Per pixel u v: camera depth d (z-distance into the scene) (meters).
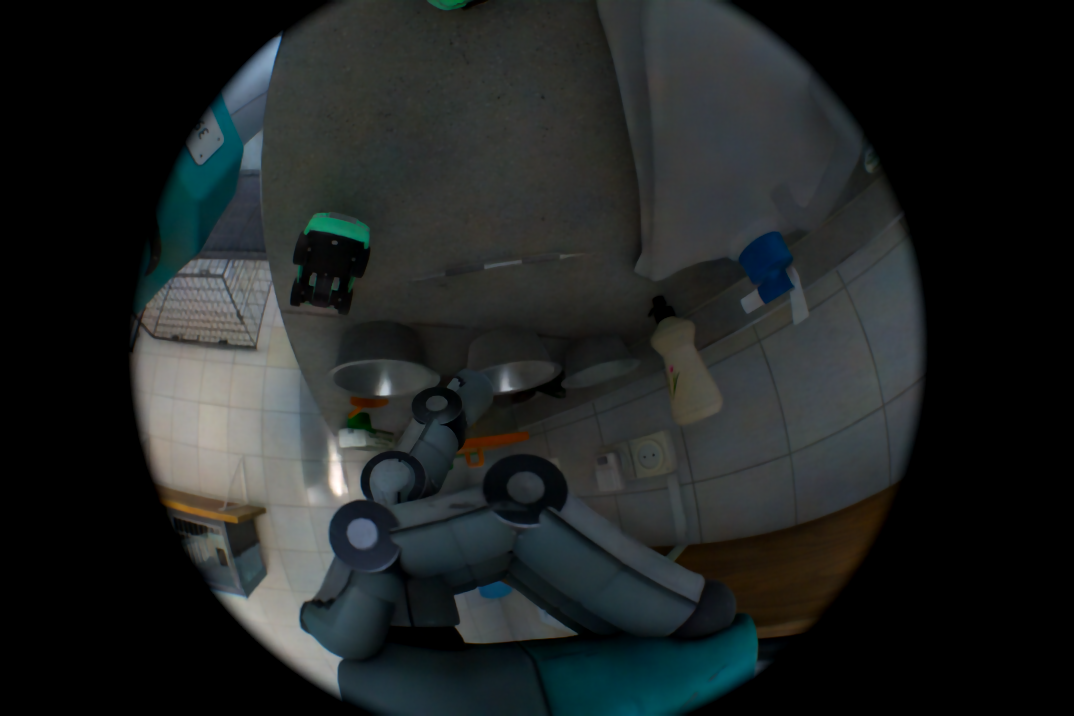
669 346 0.319
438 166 0.136
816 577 0.084
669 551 0.386
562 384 0.470
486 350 0.341
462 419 0.082
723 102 0.064
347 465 0.901
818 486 0.205
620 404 0.576
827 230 0.204
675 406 0.300
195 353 0.542
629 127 0.121
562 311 0.345
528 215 0.192
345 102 0.074
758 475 0.309
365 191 0.134
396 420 0.750
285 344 0.912
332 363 0.332
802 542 0.163
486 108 0.107
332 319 0.243
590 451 0.631
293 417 0.830
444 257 0.214
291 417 0.824
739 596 0.154
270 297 0.916
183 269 0.516
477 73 0.085
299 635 0.308
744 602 0.137
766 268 0.175
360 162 0.114
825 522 0.157
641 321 0.429
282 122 0.063
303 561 0.563
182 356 0.475
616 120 0.122
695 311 0.430
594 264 0.265
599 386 0.603
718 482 0.370
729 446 0.368
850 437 0.175
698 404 0.273
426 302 0.265
